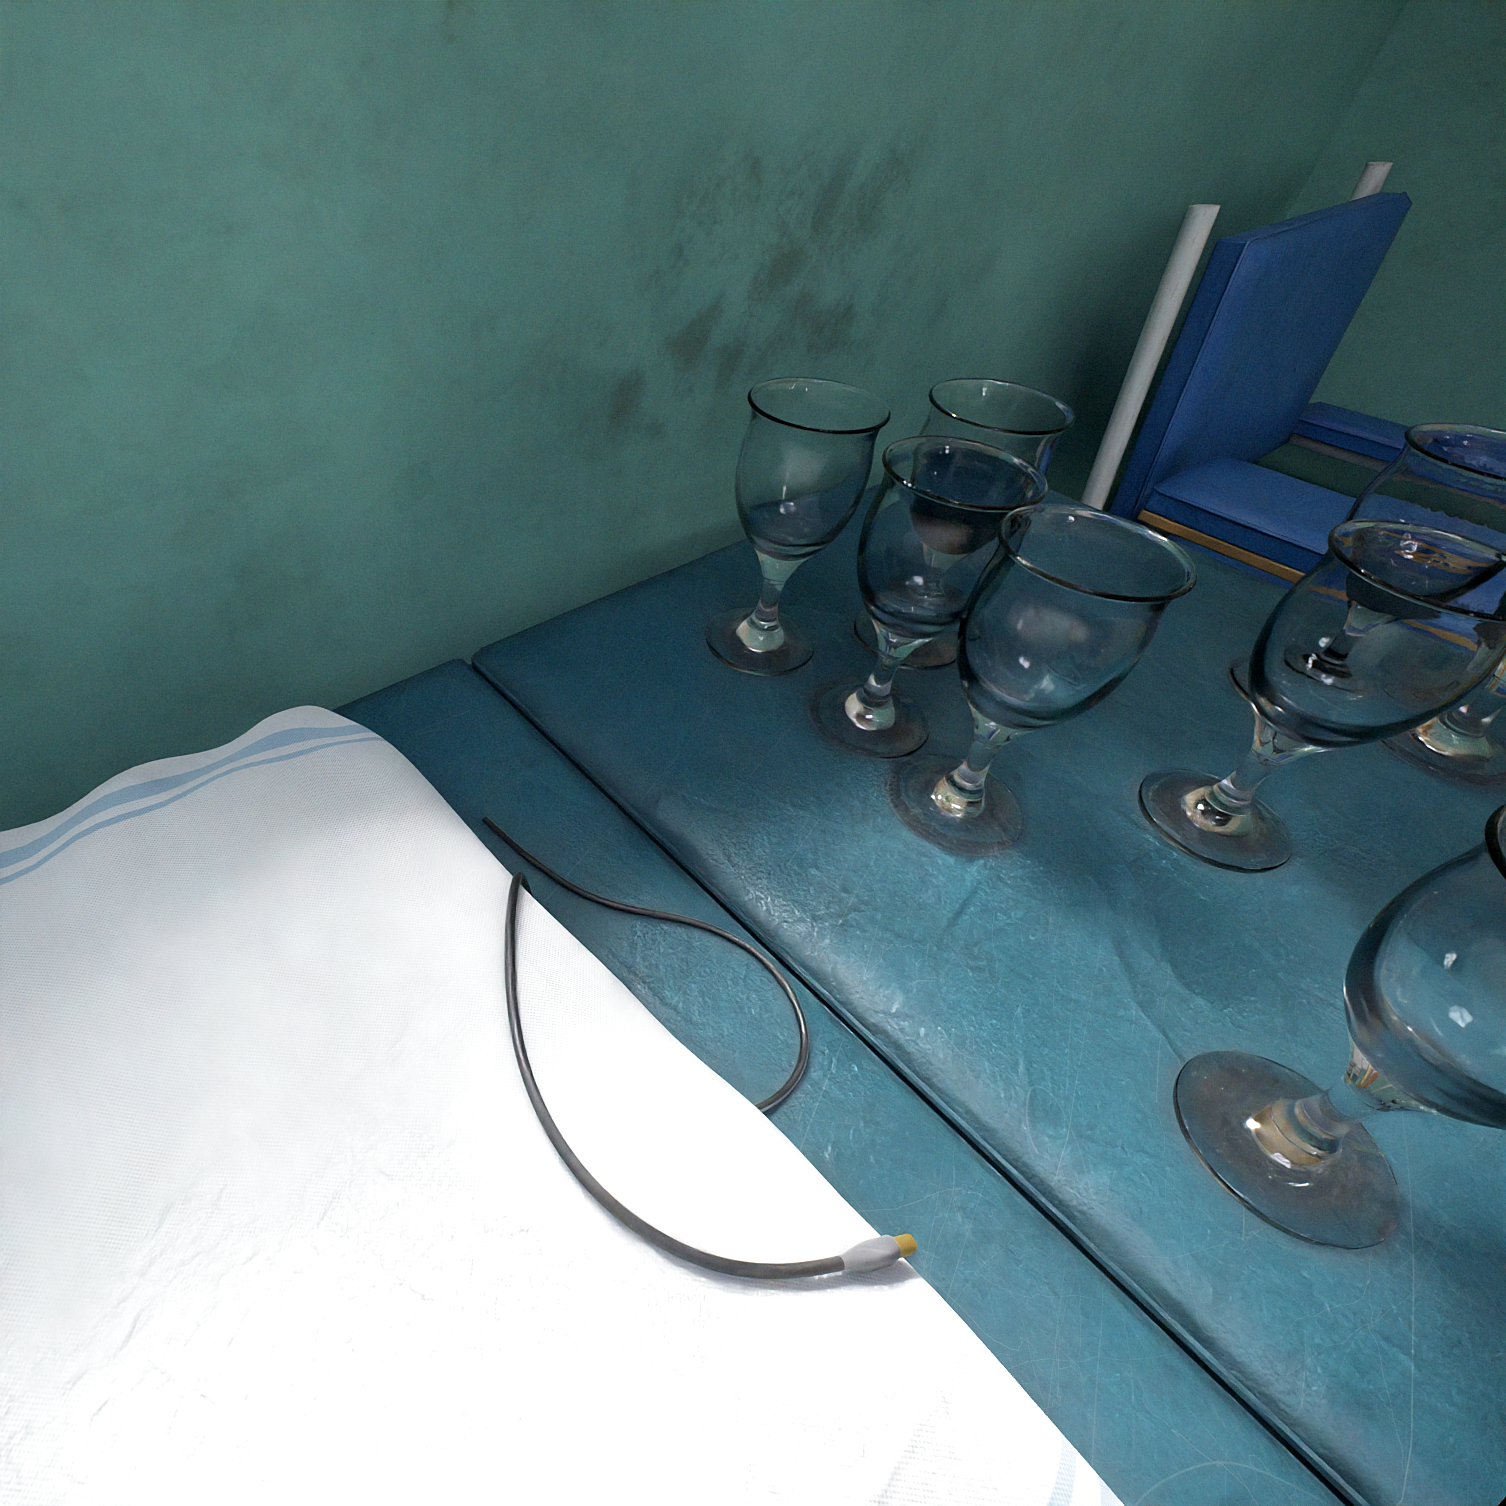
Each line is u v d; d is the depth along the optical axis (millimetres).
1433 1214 347
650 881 458
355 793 379
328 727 444
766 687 586
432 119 419
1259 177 1036
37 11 314
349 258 433
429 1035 291
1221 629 656
